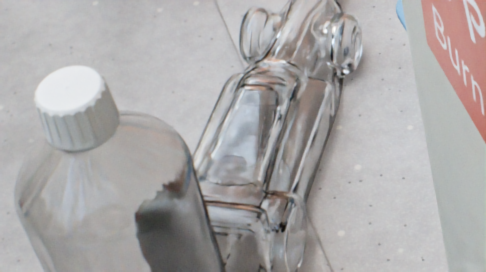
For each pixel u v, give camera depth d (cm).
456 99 35.9
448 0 32.1
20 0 92.1
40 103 51.3
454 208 42.4
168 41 87.5
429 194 75.6
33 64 86.5
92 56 86.8
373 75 83.7
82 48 87.5
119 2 91.2
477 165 36.2
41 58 87.0
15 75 85.8
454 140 38.3
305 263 72.1
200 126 81.0
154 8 90.4
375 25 87.5
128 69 85.6
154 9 90.3
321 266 71.9
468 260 43.3
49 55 87.2
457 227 43.1
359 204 75.3
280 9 89.4
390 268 71.5
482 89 31.7
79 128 51.5
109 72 85.4
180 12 89.9
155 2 90.9
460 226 42.5
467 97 33.8
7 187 77.8
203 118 81.5
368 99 82.0
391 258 72.0
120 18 89.8
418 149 78.4
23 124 82.1
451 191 41.9
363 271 71.5
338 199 75.6
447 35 33.6
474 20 30.1
